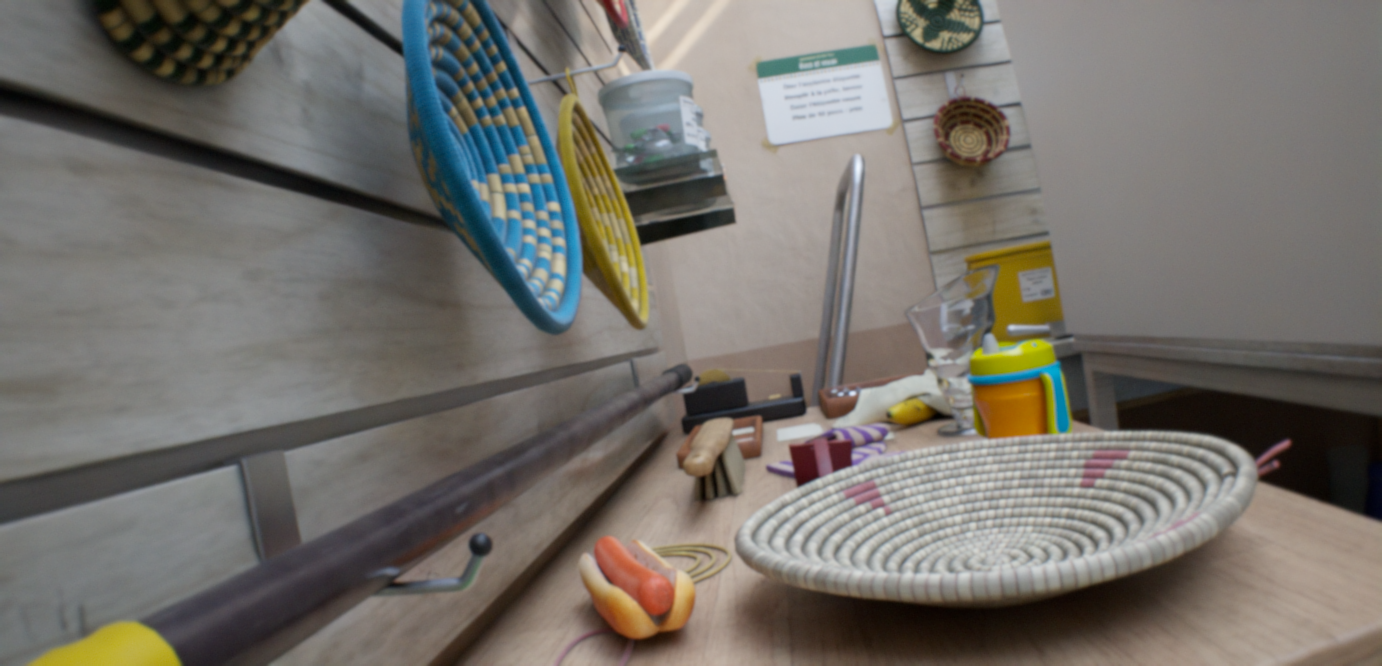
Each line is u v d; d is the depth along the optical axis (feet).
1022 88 3.830
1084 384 4.429
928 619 1.164
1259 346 2.173
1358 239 1.581
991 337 2.098
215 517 0.749
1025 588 0.867
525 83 1.602
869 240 5.937
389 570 0.769
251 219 0.905
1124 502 1.284
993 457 1.634
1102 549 1.164
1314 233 1.763
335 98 1.162
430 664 1.272
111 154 0.668
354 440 1.072
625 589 1.300
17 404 0.521
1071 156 3.394
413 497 0.911
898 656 1.056
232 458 0.846
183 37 0.715
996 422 2.083
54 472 0.582
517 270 1.133
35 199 0.565
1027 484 1.521
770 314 6.028
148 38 0.691
